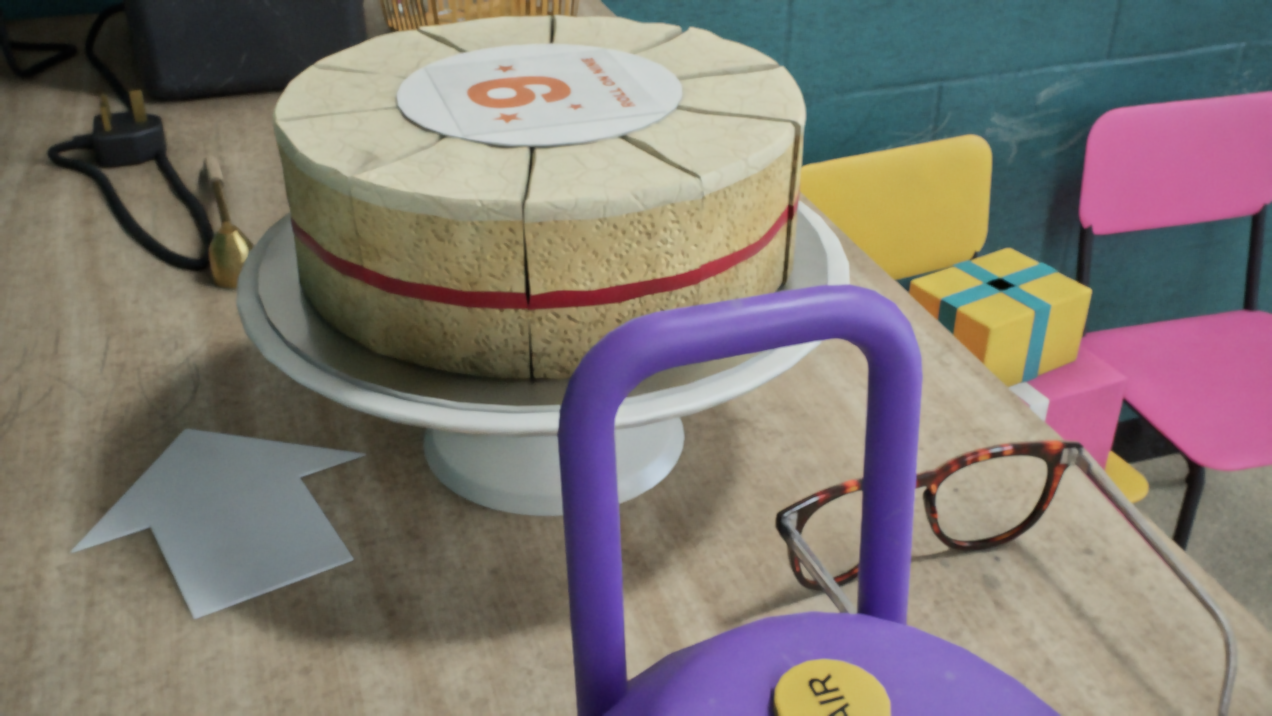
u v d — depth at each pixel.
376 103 0.533
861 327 0.300
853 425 0.644
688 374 0.494
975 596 0.538
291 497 0.592
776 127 0.511
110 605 0.533
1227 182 1.689
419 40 0.600
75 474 0.610
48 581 0.546
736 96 0.537
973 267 1.411
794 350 0.514
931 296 1.365
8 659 0.508
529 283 0.480
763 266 0.521
